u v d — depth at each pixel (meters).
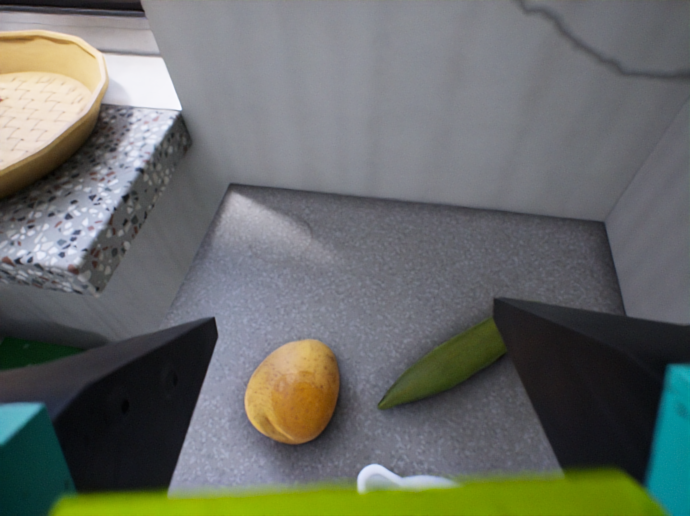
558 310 0.088
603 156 0.422
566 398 0.075
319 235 0.487
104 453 0.063
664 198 0.377
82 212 0.383
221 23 0.385
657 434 0.052
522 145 0.428
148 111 0.471
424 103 0.411
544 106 0.392
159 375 0.081
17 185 0.393
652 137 0.396
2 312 1.094
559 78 0.369
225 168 0.531
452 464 0.340
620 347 0.059
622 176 0.436
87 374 0.065
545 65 0.363
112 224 0.384
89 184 0.404
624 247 0.435
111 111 0.474
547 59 0.358
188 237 0.668
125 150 0.432
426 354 0.396
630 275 0.417
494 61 0.368
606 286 0.432
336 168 0.498
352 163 0.487
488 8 0.336
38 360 1.014
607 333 0.067
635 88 0.364
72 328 1.094
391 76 0.396
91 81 0.487
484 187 0.480
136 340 0.089
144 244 0.708
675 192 0.363
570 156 0.428
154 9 0.386
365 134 0.452
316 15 0.364
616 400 0.060
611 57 0.348
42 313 1.048
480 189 0.483
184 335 0.094
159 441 0.079
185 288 0.451
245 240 0.487
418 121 0.428
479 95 0.395
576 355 0.070
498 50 0.360
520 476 0.333
